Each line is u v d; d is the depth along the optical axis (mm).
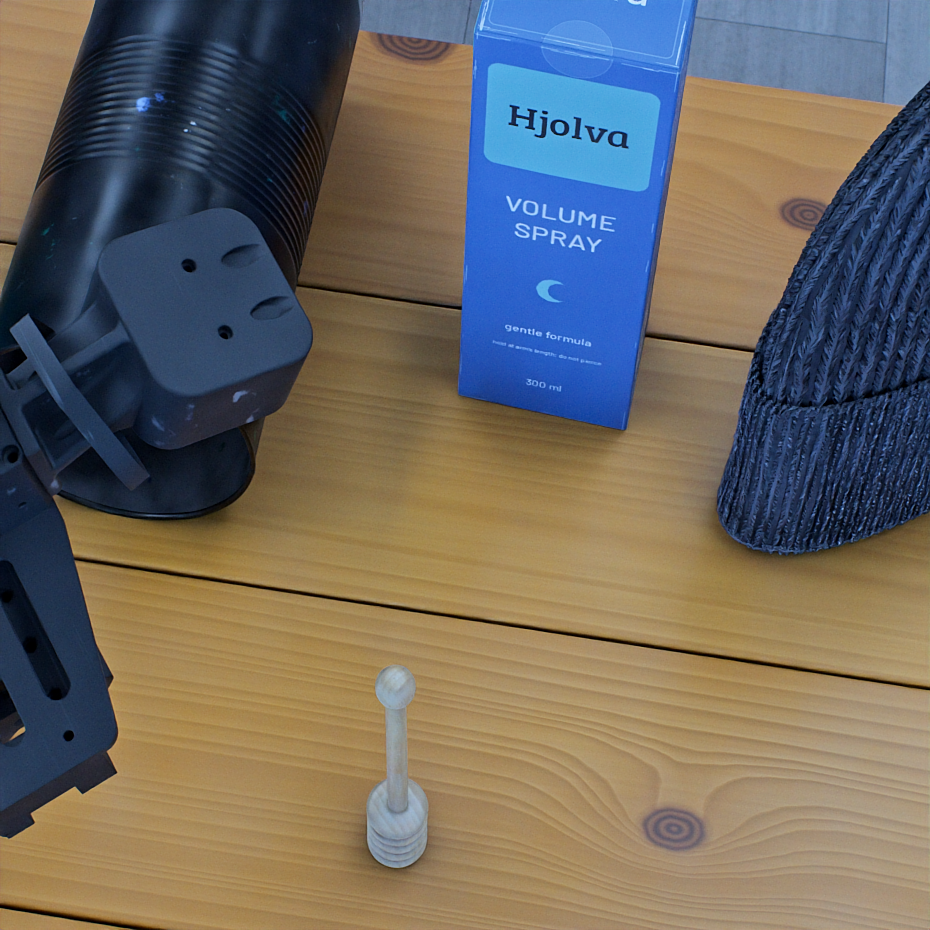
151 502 838
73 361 578
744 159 928
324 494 845
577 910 768
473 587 828
